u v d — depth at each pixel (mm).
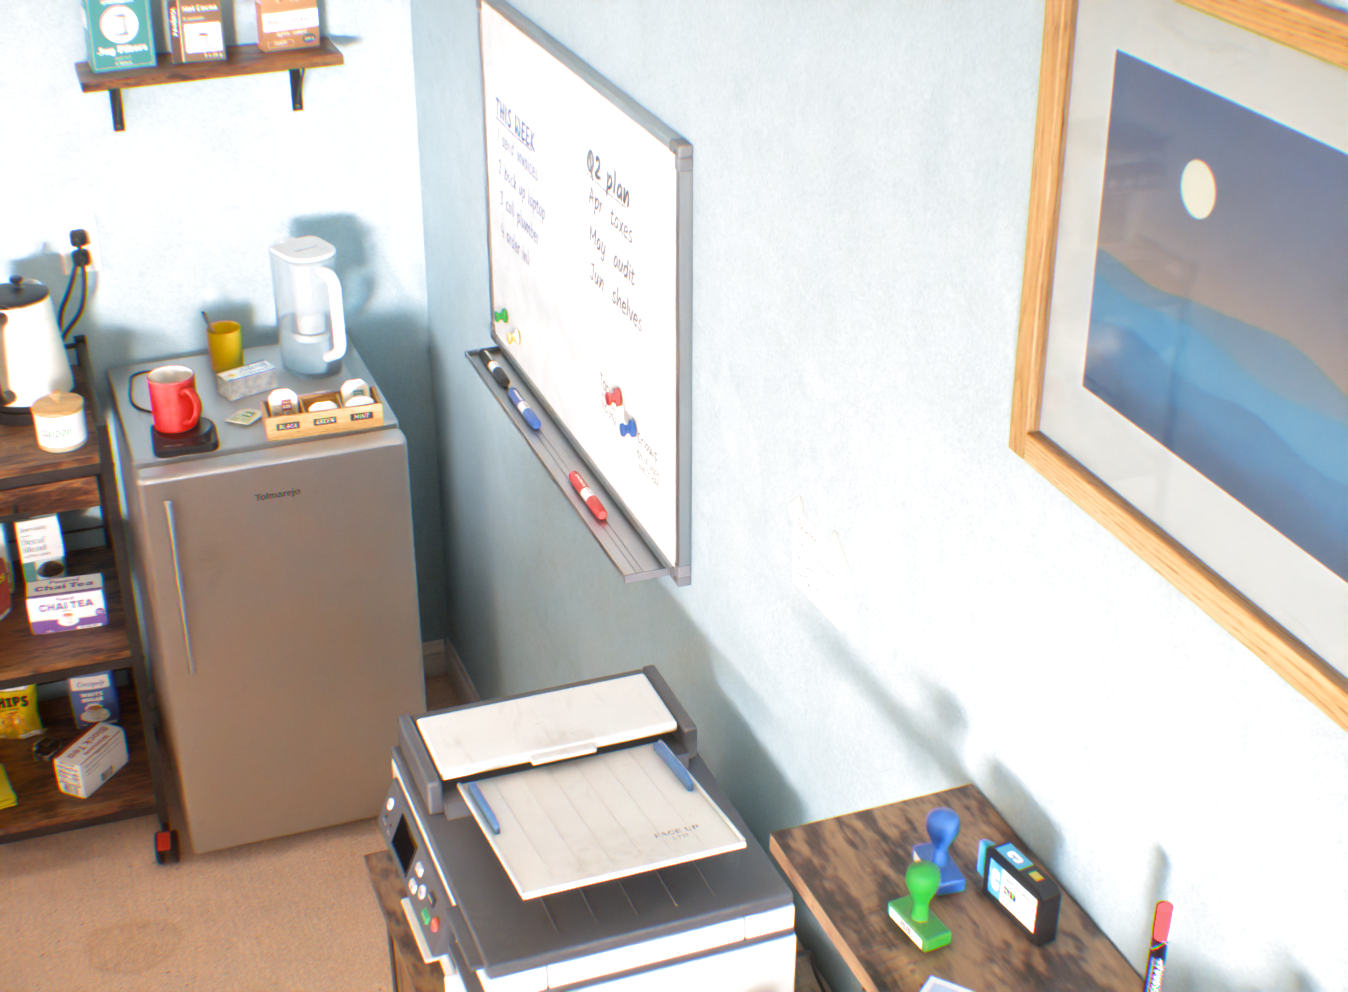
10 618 3490
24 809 3515
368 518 3370
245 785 3525
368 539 3389
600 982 2053
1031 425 1573
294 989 3294
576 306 2773
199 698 3408
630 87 2431
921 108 1699
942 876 1674
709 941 2083
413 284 3772
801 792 2277
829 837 1752
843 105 1850
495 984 2001
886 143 1777
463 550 3870
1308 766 1318
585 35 2568
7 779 3582
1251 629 1317
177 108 3450
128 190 3484
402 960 2289
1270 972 1401
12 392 3291
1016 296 1598
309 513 3324
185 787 3483
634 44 2389
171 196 3519
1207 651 1416
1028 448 1573
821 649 2141
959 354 1712
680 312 2347
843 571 2041
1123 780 1563
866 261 1862
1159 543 1411
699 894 2096
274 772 3535
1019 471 1644
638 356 2540
